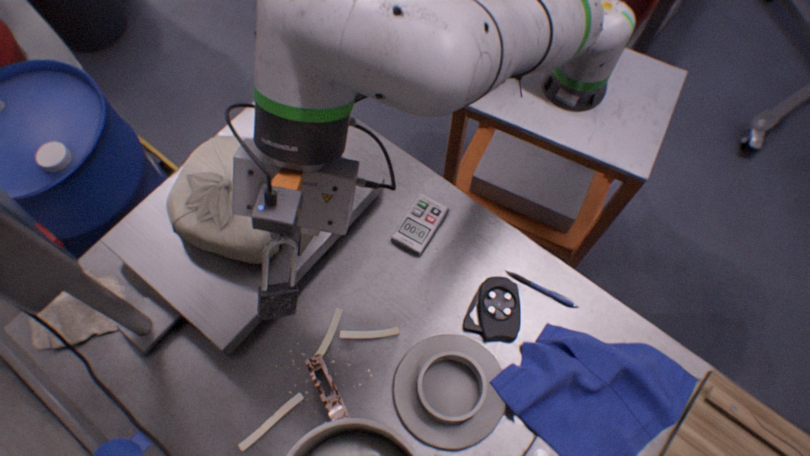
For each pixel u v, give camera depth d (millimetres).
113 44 2343
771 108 2231
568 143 1308
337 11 487
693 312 1890
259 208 559
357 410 934
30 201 1261
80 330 969
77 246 1476
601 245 1987
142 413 929
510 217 1787
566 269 1036
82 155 1312
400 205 1087
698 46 2357
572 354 964
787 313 1890
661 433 921
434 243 1056
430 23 461
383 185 657
